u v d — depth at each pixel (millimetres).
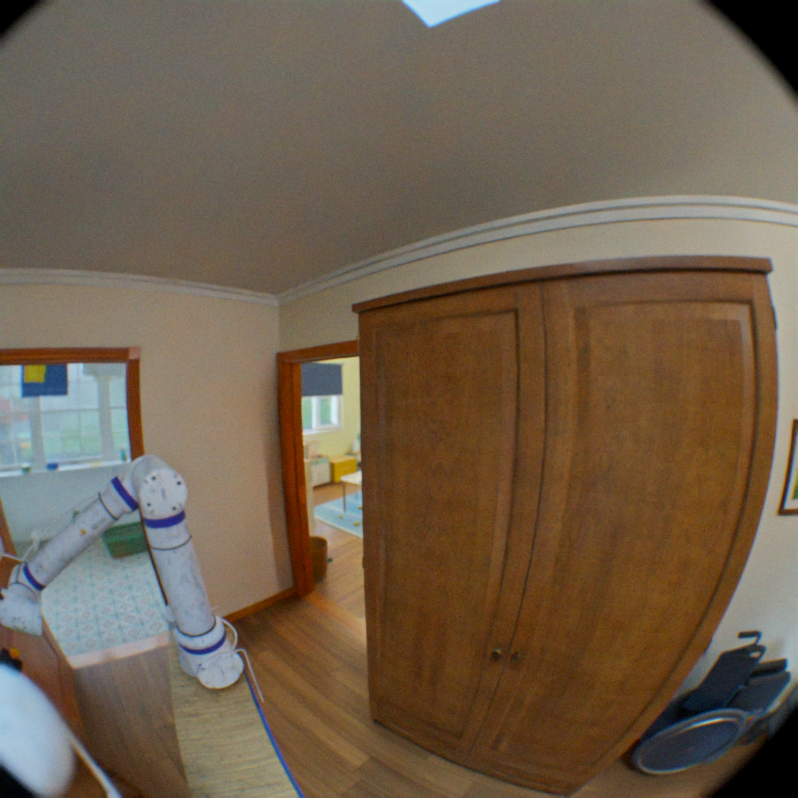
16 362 933
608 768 421
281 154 718
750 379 319
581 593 566
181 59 293
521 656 650
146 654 1315
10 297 853
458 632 795
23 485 2110
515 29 260
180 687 648
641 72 231
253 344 2142
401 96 512
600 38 199
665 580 427
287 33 301
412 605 913
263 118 555
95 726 545
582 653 535
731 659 296
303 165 785
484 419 747
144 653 1316
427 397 855
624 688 421
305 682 1399
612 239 862
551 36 249
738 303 324
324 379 5931
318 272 1787
